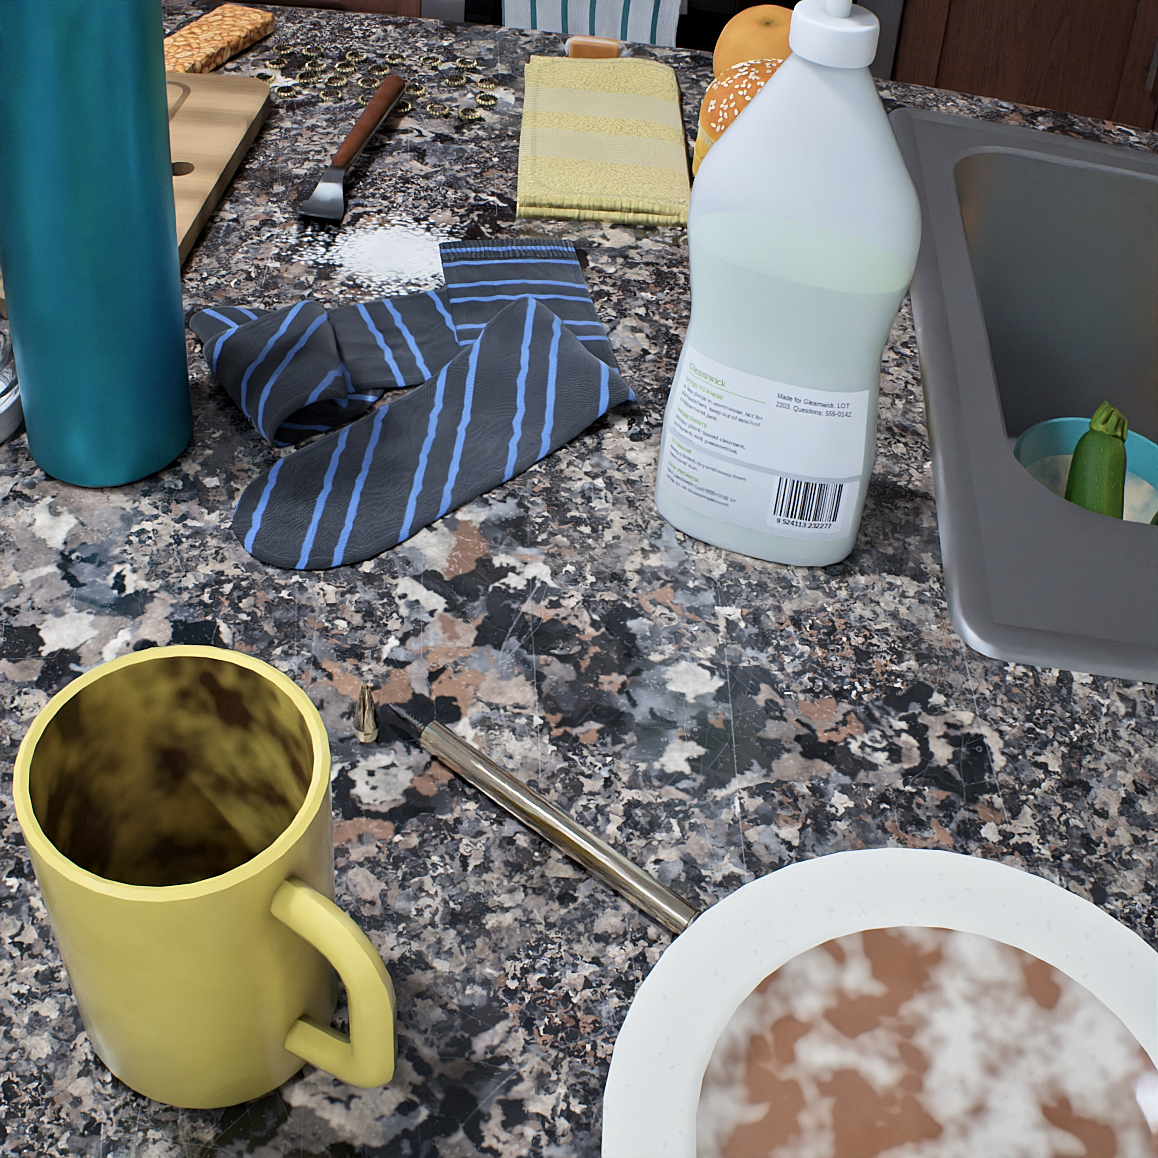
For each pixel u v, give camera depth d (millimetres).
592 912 450
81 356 545
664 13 2099
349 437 618
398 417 631
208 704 395
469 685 519
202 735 402
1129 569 591
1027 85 2187
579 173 798
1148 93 2151
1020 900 443
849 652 546
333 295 707
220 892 330
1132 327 959
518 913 448
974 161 903
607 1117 379
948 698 531
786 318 518
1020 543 599
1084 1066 409
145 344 556
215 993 353
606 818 479
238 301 698
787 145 484
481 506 594
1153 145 945
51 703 367
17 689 500
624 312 714
